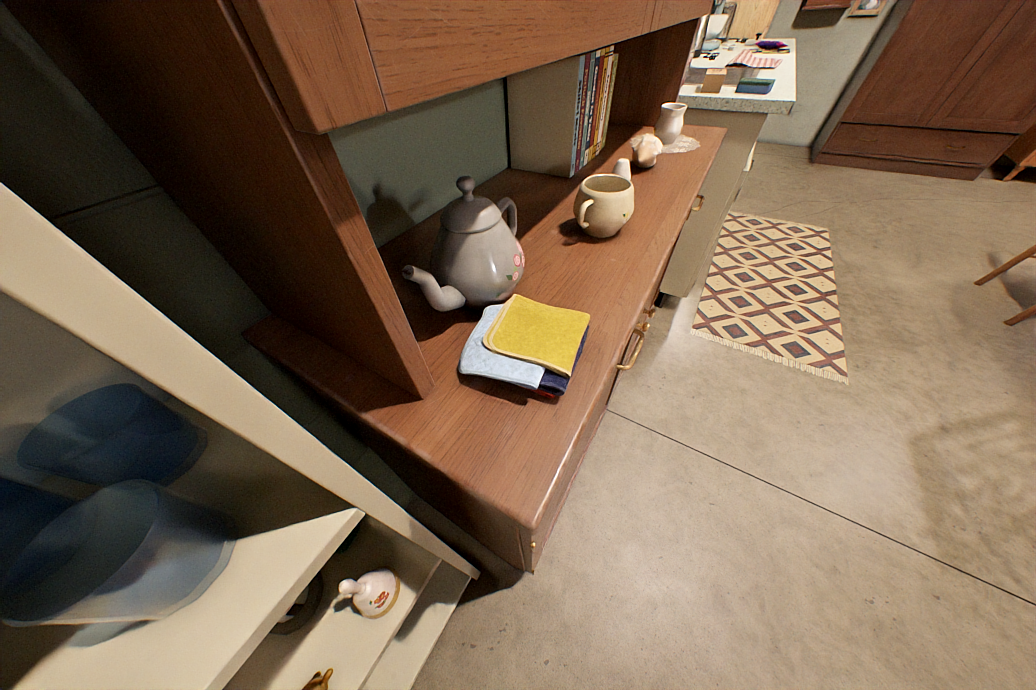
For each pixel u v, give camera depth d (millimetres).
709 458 1097
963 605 811
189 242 355
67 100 261
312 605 490
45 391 297
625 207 503
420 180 589
